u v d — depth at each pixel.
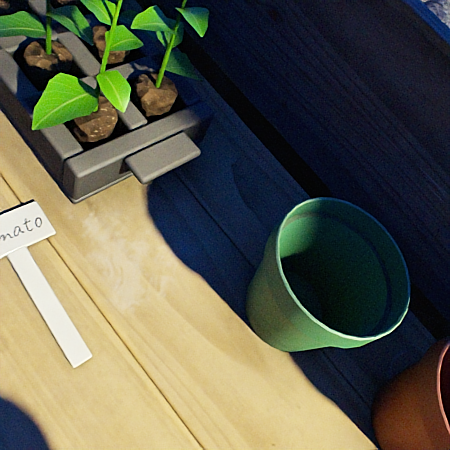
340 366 0.365
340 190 0.486
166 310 0.337
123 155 0.341
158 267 0.352
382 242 0.332
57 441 0.273
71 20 0.315
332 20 0.404
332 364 0.364
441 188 0.404
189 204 0.389
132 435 0.290
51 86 0.311
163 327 0.330
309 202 0.316
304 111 0.472
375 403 0.352
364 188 0.463
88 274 0.330
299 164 0.675
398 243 0.464
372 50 0.391
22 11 0.328
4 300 0.301
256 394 0.331
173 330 0.332
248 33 0.476
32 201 0.341
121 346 0.314
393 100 0.398
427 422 0.281
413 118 0.393
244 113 0.710
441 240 0.428
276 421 0.326
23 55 0.343
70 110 0.310
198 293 0.353
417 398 0.291
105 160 0.333
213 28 0.507
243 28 0.478
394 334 0.399
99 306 0.322
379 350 0.385
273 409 0.330
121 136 0.349
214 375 0.327
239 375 0.333
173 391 0.311
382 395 0.347
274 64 0.471
